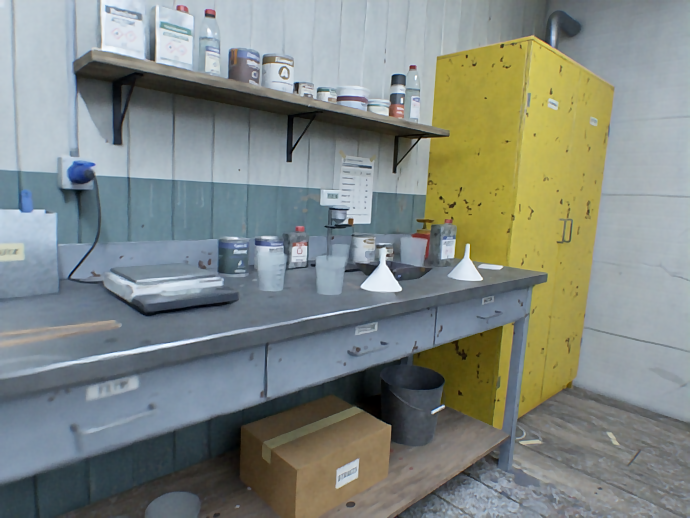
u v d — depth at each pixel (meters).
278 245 1.559
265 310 1.079
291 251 1.654
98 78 1.278
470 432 1.986
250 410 1.823
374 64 2.018
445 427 2.019
